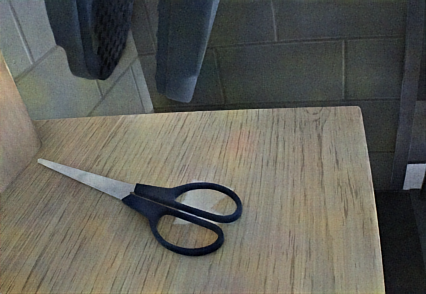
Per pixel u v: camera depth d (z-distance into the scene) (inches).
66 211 9.26
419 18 37.52
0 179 10.41
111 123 12.35
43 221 9.11
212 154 9.96
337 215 7.51
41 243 8.50
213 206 8.44
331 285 6.29
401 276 34.61
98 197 9.46
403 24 38.86
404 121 45.29
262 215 7.94
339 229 7.22
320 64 44.34
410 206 41.20
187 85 4.37
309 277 6.53
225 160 9.65
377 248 6.67
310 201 7.97
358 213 7.42
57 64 33.73
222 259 7.25
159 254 7.64
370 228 7.06
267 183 8.68
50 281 7.53
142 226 8.37
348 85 45.00
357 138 9.29
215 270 7.07
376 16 39.22
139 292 6.97
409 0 36.74
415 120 52.13
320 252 6.90
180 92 4.45
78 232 8.58
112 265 7.62
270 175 8.88
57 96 33.82
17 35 28.56
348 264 6.55
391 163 49.98
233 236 7.65
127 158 10.58
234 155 9.74
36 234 8.77
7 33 27.47
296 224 7.56
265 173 8.97
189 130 11.08
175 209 8.60
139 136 11.37
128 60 47.07
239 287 6.67
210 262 7.24
